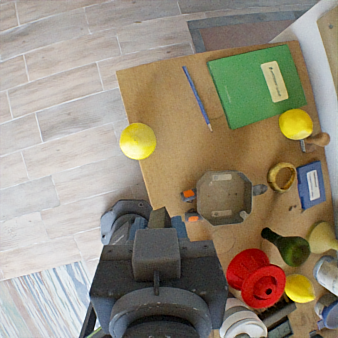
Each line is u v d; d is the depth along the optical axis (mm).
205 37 1283
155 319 114
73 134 1219
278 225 473
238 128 446
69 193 1236
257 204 462
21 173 1190
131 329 110
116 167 1263
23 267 1220
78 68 1198
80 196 1245
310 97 466
